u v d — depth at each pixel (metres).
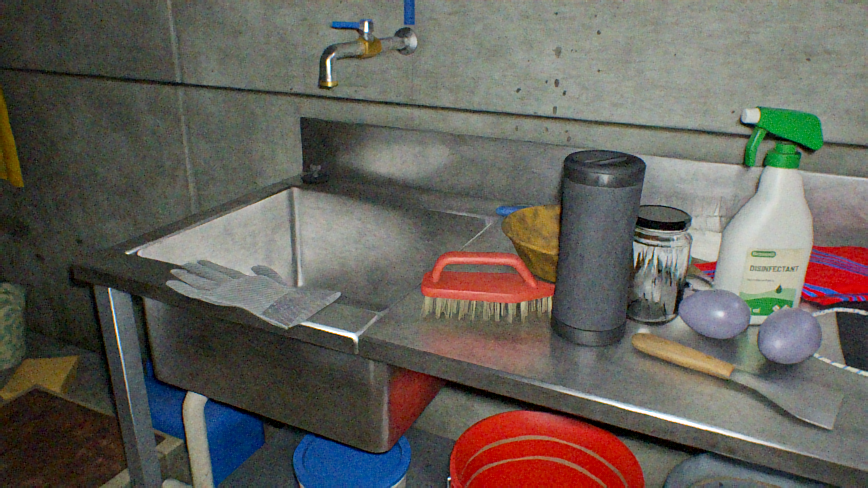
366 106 1.378
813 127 0.747
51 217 1.968
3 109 1.809
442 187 1.339
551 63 1.180
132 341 1.064
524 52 1.195
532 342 0.776
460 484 0.994
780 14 1.006
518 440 1.179
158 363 1.085
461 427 1.543
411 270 1.310
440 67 1.275
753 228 0.779
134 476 1.145
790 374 0.716
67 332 2.126
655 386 0.693
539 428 1.175
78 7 1.645
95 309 2.020
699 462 1.066
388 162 1.376
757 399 0.672
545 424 1.171
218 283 0.896
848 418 0.643
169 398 1.547
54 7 1.682
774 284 0.795
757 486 1.079
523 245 0.908
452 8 1.227
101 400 1.842
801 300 0.888
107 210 1.845
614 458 1.099
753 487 1.082
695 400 0.670
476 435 1.131
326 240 1.380
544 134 1.231
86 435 1.286
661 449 1.334
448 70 1.270
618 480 1.088
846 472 0.587
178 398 1.547
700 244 1.081
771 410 0.655
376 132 1.365
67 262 2.005
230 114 1.544
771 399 0.662
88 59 1.688
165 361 1.075
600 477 1.130
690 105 1.102
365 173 1.409
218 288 0.885
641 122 1.146
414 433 1.540
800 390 0.678
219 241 1.203
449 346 0.766
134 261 0.992
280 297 0.853
